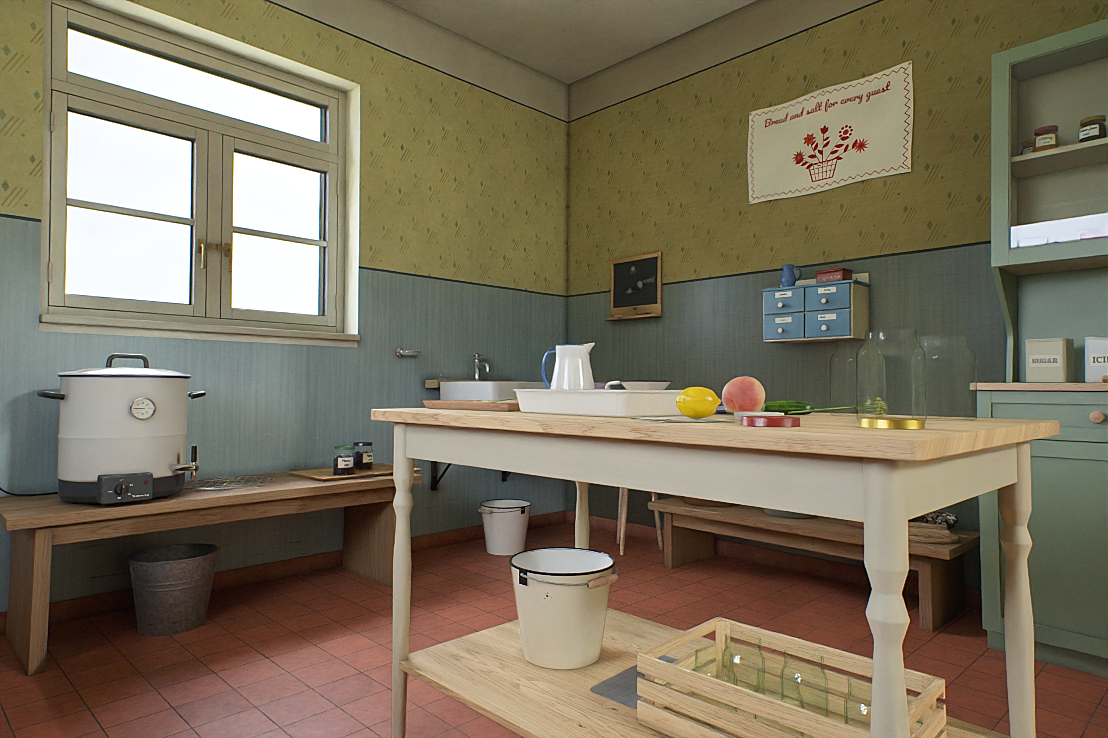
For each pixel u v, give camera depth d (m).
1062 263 2.323
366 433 3.287
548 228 4.169
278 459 2.990
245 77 3.059
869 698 1.294
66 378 2.168
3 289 2.359
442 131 3.630
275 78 3.156
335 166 3.342
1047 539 2.125
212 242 2.943
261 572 2.928
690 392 1.102
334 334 3.150
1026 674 1.251
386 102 3.398
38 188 2.430
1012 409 2.194
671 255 3.710
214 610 2.567
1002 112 2.387
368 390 3.298
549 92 4.195
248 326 3.040
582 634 1.545
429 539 3.522
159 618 2.304
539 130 4.130
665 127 3.763
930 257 2.802
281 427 3.001
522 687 1.454
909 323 2.850
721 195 3.500
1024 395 2.166
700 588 2.865
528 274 4.046
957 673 2.057
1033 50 2.333
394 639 1.592
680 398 1.111
